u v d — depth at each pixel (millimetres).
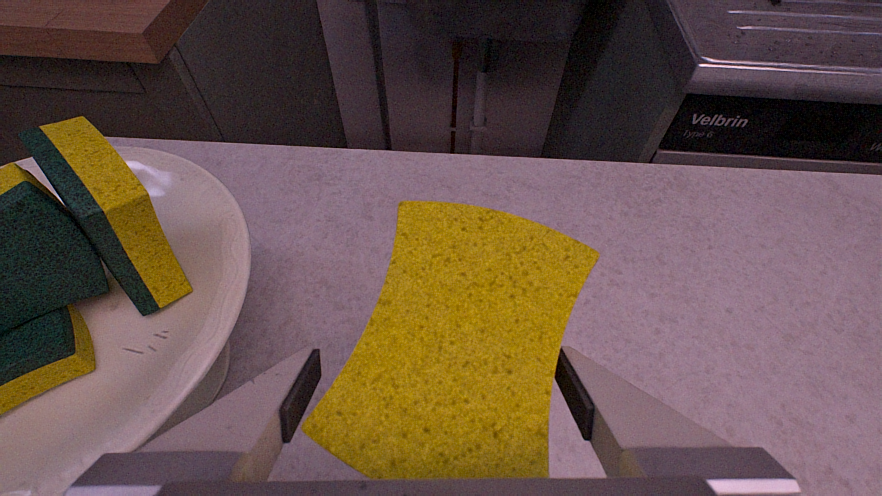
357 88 1291
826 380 356
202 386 335
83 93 634
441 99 1303
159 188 295
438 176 479
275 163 485
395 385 124
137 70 588
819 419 338
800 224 451
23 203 182
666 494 70
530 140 1408
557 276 137
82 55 541
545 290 135
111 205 186
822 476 315
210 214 277
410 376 125
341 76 1261
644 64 657
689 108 581
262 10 806
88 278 219
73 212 182
